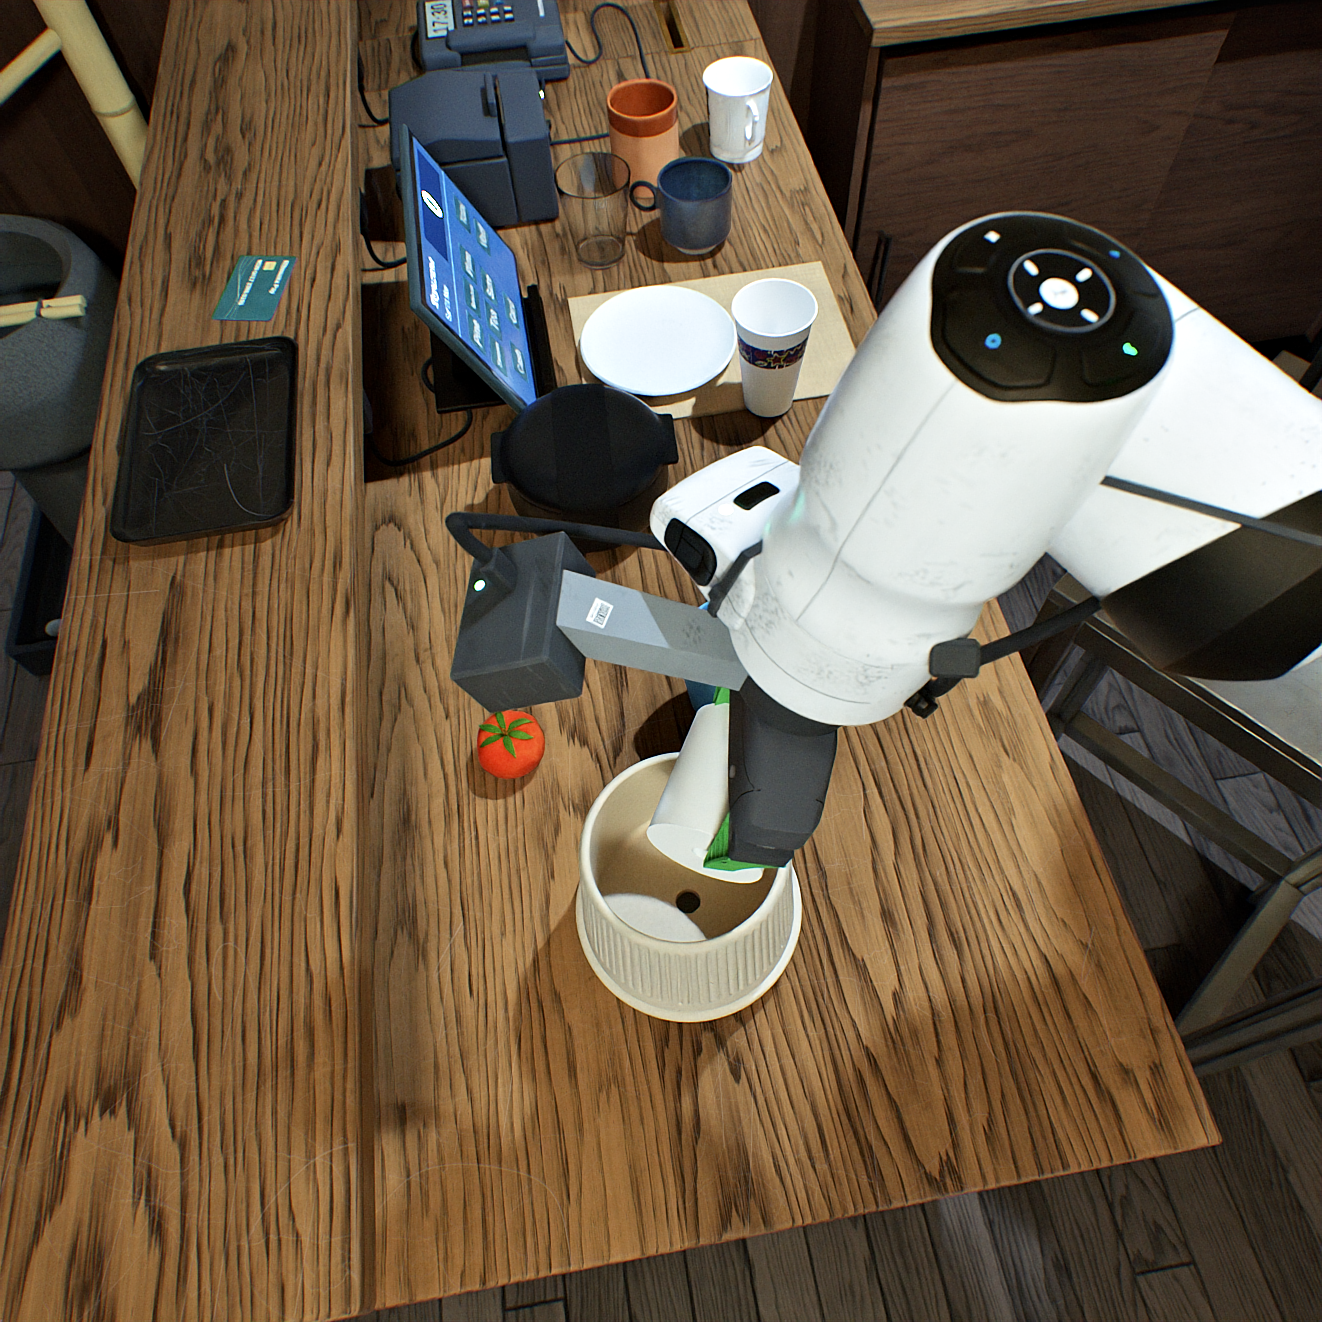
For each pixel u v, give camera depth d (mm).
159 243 906
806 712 384
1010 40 1454
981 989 716
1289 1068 1502
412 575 930
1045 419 257
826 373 1037
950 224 1717
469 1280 637
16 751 1878
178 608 693
